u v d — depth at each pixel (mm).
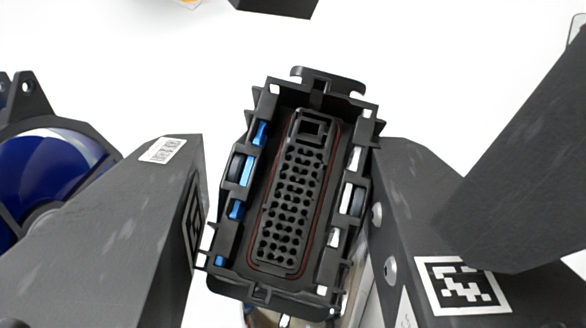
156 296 76
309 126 120
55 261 77
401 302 82
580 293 72
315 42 306
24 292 70
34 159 195
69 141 229
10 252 78
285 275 111
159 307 78
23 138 196
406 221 89
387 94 266
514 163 59
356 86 142
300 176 112
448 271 76
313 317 123
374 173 111
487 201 63
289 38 315
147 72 340
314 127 119
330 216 116
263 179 125
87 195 95
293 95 122
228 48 327
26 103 179
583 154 52
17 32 441
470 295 72
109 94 339
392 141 118
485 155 62
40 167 201
